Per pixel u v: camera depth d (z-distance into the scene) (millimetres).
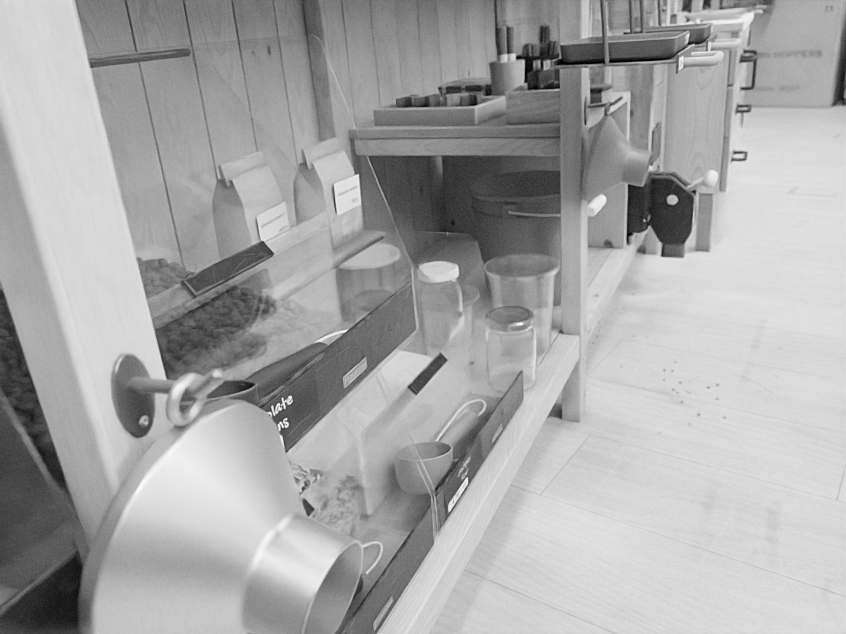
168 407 289
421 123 1217
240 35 1028
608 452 1150
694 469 1090
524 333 1198
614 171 1035
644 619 832
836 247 1963
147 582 278
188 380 294
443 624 850
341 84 1222
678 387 1324
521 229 1218
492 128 1148
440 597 695
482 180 1355
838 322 1524
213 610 292
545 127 1111
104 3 813
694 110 1880
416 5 1523
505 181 1386
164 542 280
